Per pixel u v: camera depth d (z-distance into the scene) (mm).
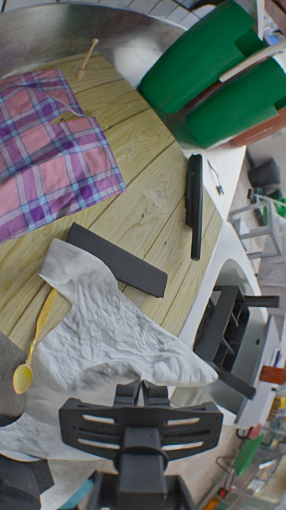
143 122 405
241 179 2738
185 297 417
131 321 326
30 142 246
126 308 323
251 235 1598
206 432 112
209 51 251
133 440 95
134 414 116
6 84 205
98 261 260
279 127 563
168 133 456
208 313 740
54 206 267
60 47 250
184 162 477
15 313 217
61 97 280
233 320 656
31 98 232
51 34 190
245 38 231
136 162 376
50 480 159
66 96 287
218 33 201
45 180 255
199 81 341
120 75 382
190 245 446
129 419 115
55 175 266
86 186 303
